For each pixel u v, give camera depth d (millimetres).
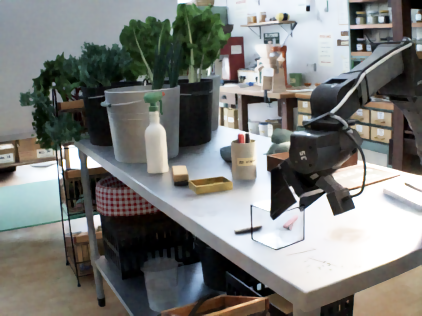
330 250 925
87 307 2488
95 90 2034
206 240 1092
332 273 828
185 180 1435
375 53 929
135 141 1716
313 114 849
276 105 5109
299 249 941
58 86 2502
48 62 2517
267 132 4492
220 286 2049
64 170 2789
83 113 2600
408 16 2756
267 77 4191
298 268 859
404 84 954
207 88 1997
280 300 1889
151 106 1568
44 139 2506
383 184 1332
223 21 5726
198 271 2266
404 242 929
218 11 5676
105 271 2294
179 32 2097
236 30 5615
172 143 1777
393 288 2499
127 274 2206
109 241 2313
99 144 2104
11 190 3962
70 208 2646
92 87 2035
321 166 782
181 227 2295
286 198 901
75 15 2984
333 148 791
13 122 2907
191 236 2327
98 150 2012
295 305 801
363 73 833
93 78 1975
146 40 2064
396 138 2928
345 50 4055
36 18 2871
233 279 1822
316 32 4360
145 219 2245
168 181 1487
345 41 3963
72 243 2670
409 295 2400
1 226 3084
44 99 2173
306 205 968
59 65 2526
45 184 4119
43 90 2509
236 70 5286
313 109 838
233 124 5011
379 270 844
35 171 5624
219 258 2010
